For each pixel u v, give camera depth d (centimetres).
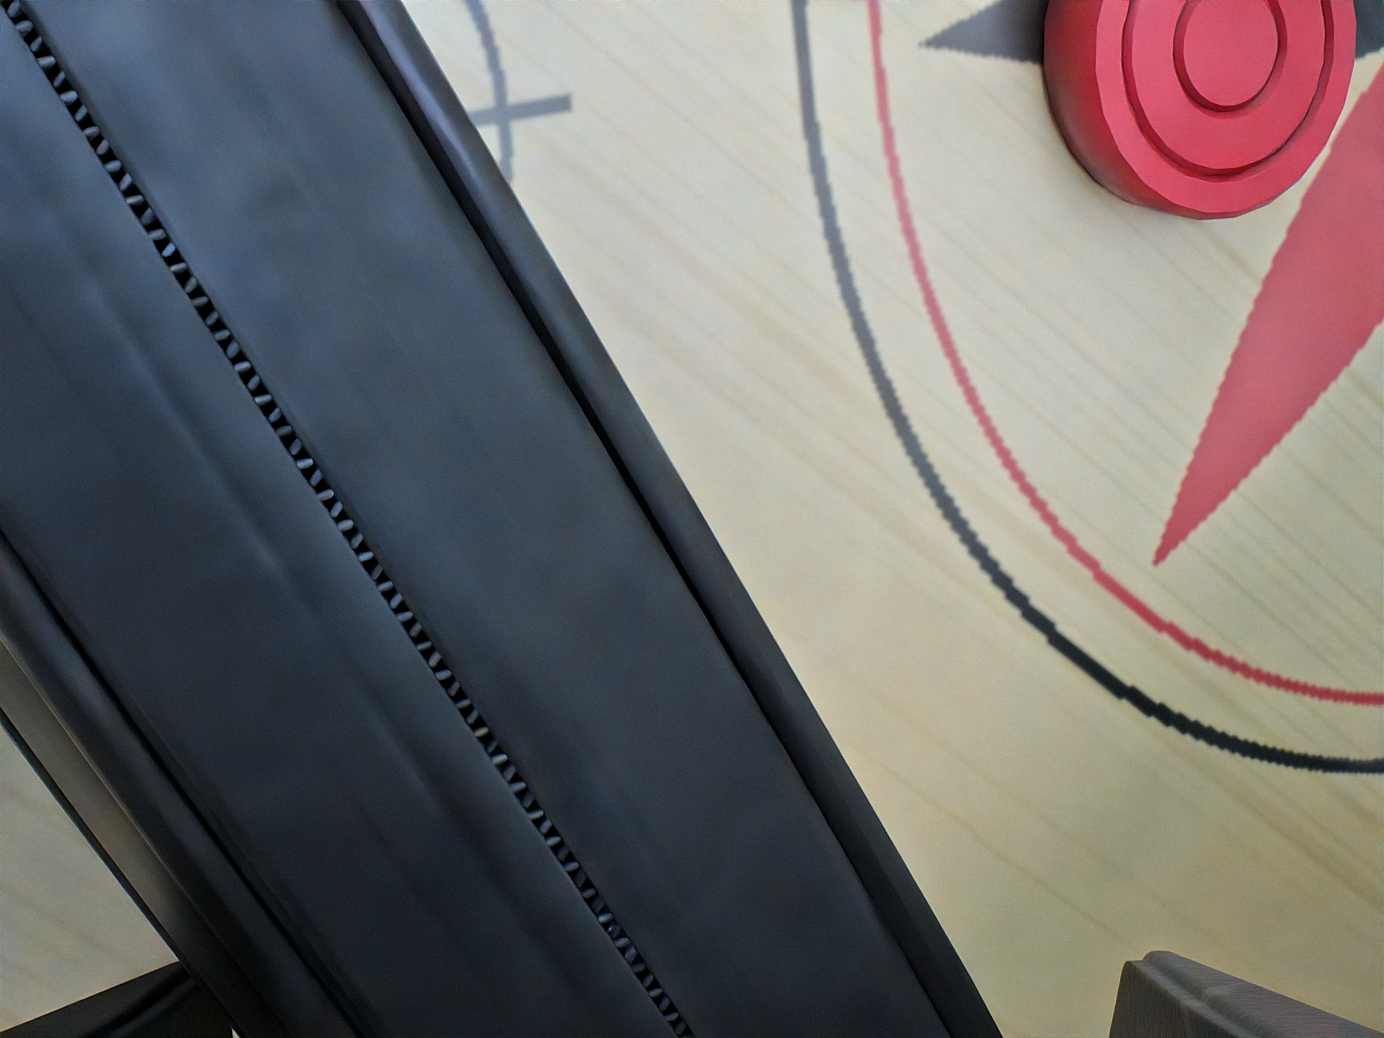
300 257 9.4
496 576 9.8
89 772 10.0
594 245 20.5
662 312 20.7
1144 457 22.4
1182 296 22.3
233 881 9.8
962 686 22.0
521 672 9.9
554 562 10.0
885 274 21.3
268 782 9.7
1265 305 22.6
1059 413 22.0
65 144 9.1
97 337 9.2
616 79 20.4
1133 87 21.0
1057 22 21.3
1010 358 21.8
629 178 20.5
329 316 9.5
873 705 21.8
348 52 9.6
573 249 20.4
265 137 9.4
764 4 20.7
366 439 9.6
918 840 22.1
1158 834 23.0
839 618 21.6
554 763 9.9
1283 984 23.7
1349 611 23.4
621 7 20.3
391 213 9.7
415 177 9.7
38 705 9.9
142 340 9.3
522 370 9.9
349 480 9.5
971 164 21.5
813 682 21.6
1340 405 23.1
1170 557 22.6
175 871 9.8
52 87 9.1
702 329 20.9
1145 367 22.3
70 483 9.4
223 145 9.3
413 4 19.8
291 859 9.8
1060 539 22.2
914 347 21.5
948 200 21.5
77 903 19.7
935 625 21.9
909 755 21.9
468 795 9.8
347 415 9.5
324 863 9.8
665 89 20.5
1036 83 21.6
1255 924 23.5
